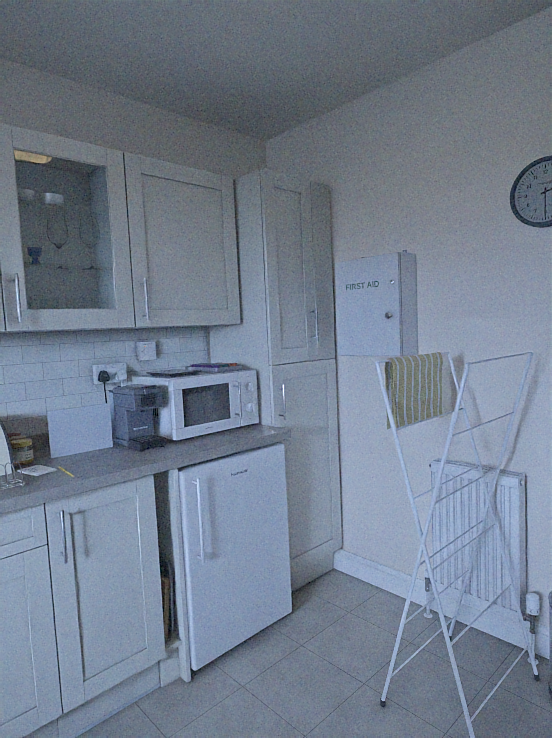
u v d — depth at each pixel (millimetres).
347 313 2337
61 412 1864
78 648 1587
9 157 1640
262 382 2313
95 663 1637
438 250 2131
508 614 1946
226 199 2274
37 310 1715
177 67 2023
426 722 1647
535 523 1935
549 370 1848
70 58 1923
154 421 2111
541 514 1915
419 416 1778
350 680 1859
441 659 1952
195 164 2528
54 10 1639
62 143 1758
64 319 1780
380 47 1945
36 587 1492
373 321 2232
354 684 1837
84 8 1636
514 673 1856
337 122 2466
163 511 1902
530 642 1973
